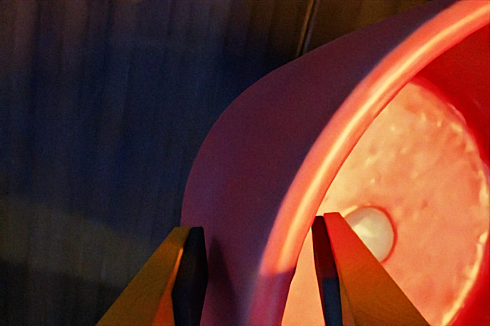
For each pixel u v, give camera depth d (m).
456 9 0.123
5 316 0.314
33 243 0.295
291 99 0.148
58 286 0.303
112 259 0.295
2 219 0.291
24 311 0.311
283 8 0.242
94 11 0.248
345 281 0.110
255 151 0.147
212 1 0.243
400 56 0.121
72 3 0.248
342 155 0.121
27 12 0.251
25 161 0.278
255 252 0.123
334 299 0.119
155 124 0.266
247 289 0.123
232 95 0.258
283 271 0.120
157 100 0.261
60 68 0.259
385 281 0.108
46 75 0.261
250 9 0.243
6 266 0.301
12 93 0.265
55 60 0.258
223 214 0.150
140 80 0.258
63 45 0.255
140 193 0.279
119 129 0.268
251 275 0.122
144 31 0.250
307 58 0.172
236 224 0.138
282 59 0.250
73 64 0.258
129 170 0.275
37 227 0.291
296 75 0.162
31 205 0.287
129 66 0.256
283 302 0.121
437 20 0.123
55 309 0.309
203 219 0.168
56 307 0.309
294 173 0.121
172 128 0.266
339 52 0.149
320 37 0.245
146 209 0.282
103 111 0.265
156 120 0.265
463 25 0.123
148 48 0.253
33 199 0.285
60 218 0.288
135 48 0.253
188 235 0.147
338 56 0.146
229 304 0.131
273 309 0.121
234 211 0.142
